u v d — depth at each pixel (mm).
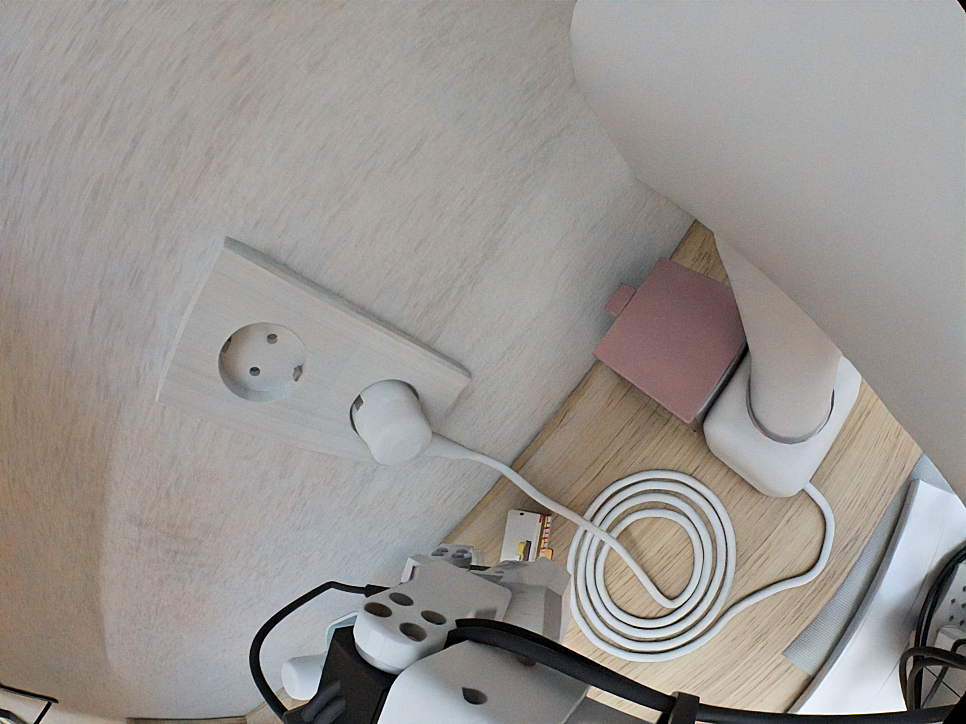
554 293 231
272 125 104
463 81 131
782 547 150
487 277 195
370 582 308
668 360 189
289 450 182
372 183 137
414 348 177
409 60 115
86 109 59
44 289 75
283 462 184
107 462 120
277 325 141
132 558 148
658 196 239
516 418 281
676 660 158
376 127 125
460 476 283
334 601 296
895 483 109
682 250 276
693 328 185
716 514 188
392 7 98
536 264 209
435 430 237
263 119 101
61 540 110
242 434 161
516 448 306
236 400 137
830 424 116
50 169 59
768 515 165
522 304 220
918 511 85
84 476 113
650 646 170
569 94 158
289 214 126
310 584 260
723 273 244
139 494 137
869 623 80
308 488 203
